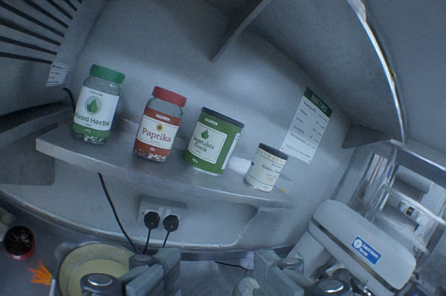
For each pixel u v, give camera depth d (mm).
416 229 1088
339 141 734
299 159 650
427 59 440
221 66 415
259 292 81
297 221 823
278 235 798
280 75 489
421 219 1113
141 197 452
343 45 274
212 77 417
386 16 463
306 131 610
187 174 309
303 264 63
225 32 360
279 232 790
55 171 317
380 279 247
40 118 163
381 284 237
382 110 416
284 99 524
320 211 519
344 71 370
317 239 499
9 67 62
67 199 354
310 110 583
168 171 284
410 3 251
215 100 442
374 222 1782
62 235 343
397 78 839
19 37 57
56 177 323
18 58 72
